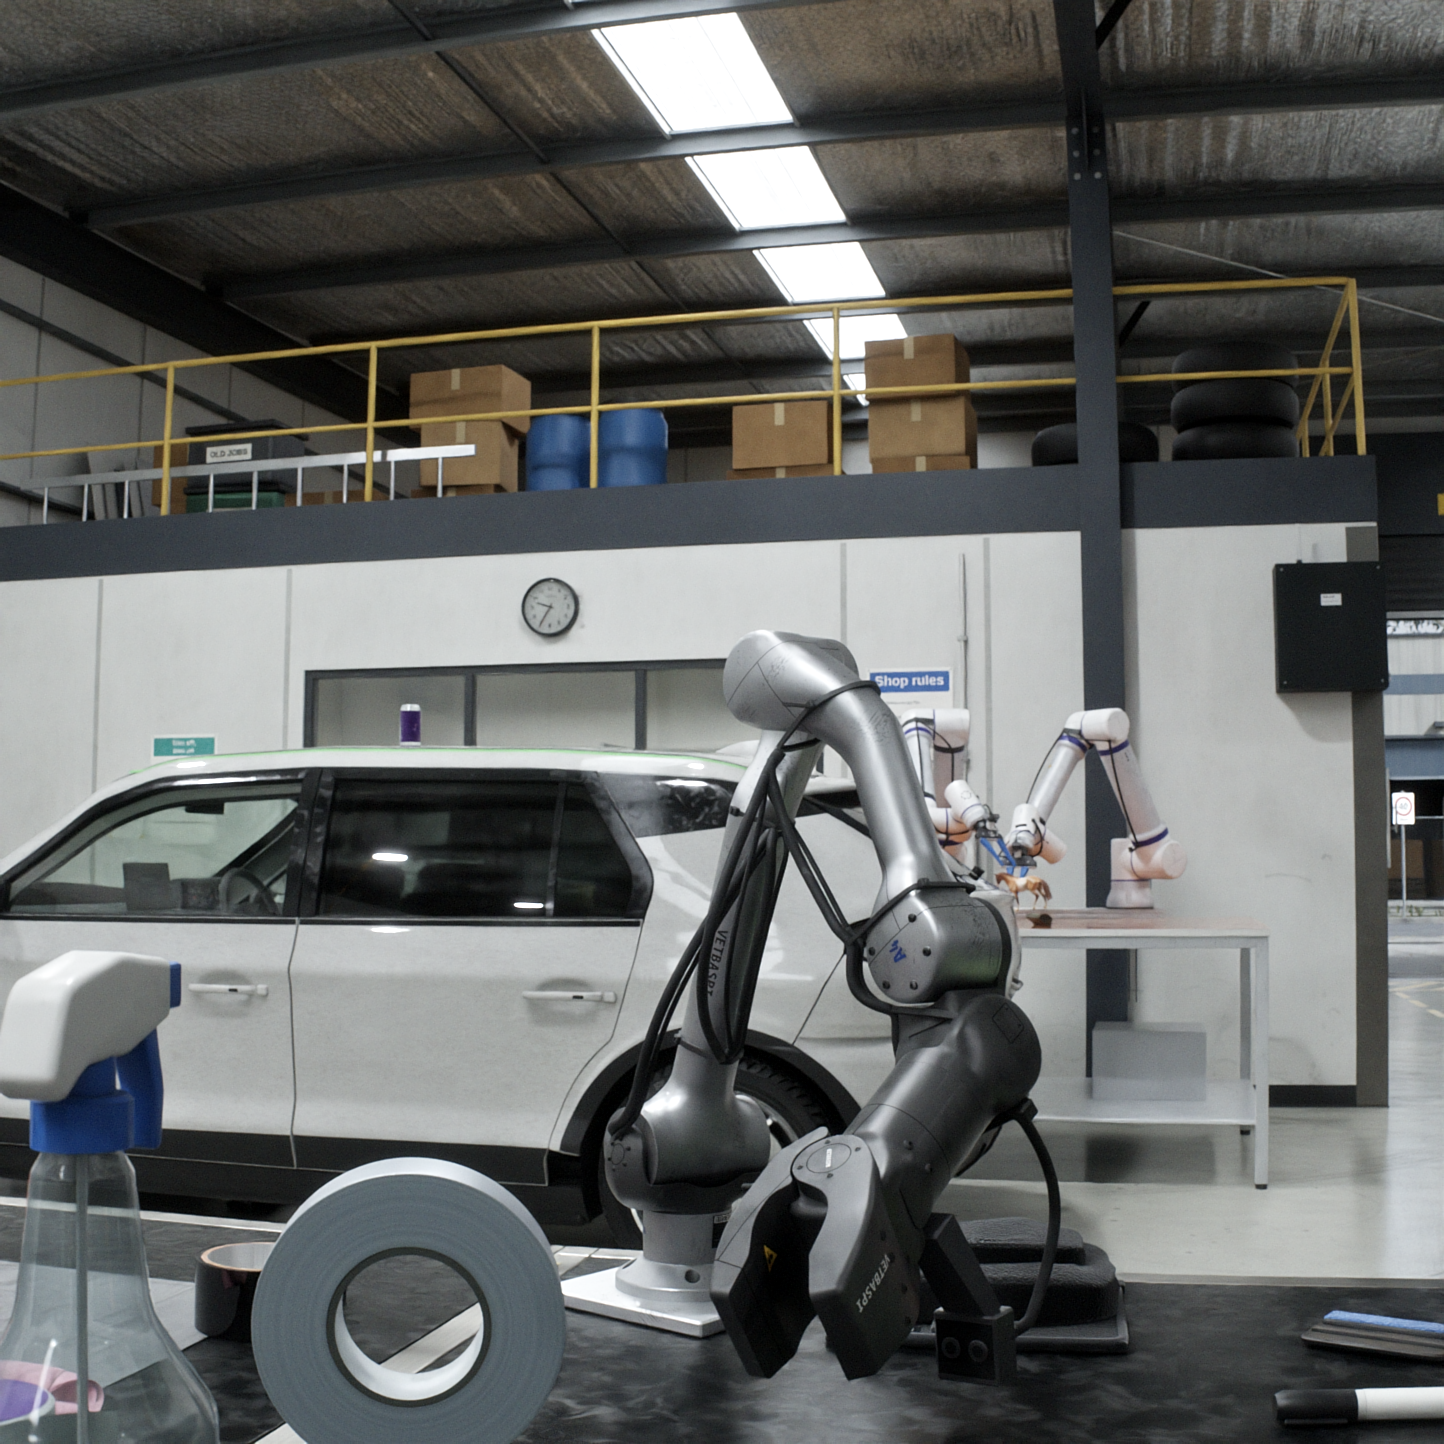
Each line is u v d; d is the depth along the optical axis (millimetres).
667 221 11231
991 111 9352
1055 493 8241
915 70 8814
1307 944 7802
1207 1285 1264
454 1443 863
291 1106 4664
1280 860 7862
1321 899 7802
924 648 8343
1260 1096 5821
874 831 1094
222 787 4966
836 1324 844
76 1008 544
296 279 12286
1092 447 8092
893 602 8397
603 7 8062
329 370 14272
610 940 4497
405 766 4830
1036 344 14357
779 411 9200
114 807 5010
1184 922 6546
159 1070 609
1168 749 8026
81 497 10954
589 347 14355
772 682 1148
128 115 9174
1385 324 13393
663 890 4517
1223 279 12410
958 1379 972
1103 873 7928
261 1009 4688
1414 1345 1053
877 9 8118
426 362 14719
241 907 6067
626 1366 1073
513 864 6222
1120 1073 6480
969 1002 1025
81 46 8313
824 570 8492
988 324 13574
